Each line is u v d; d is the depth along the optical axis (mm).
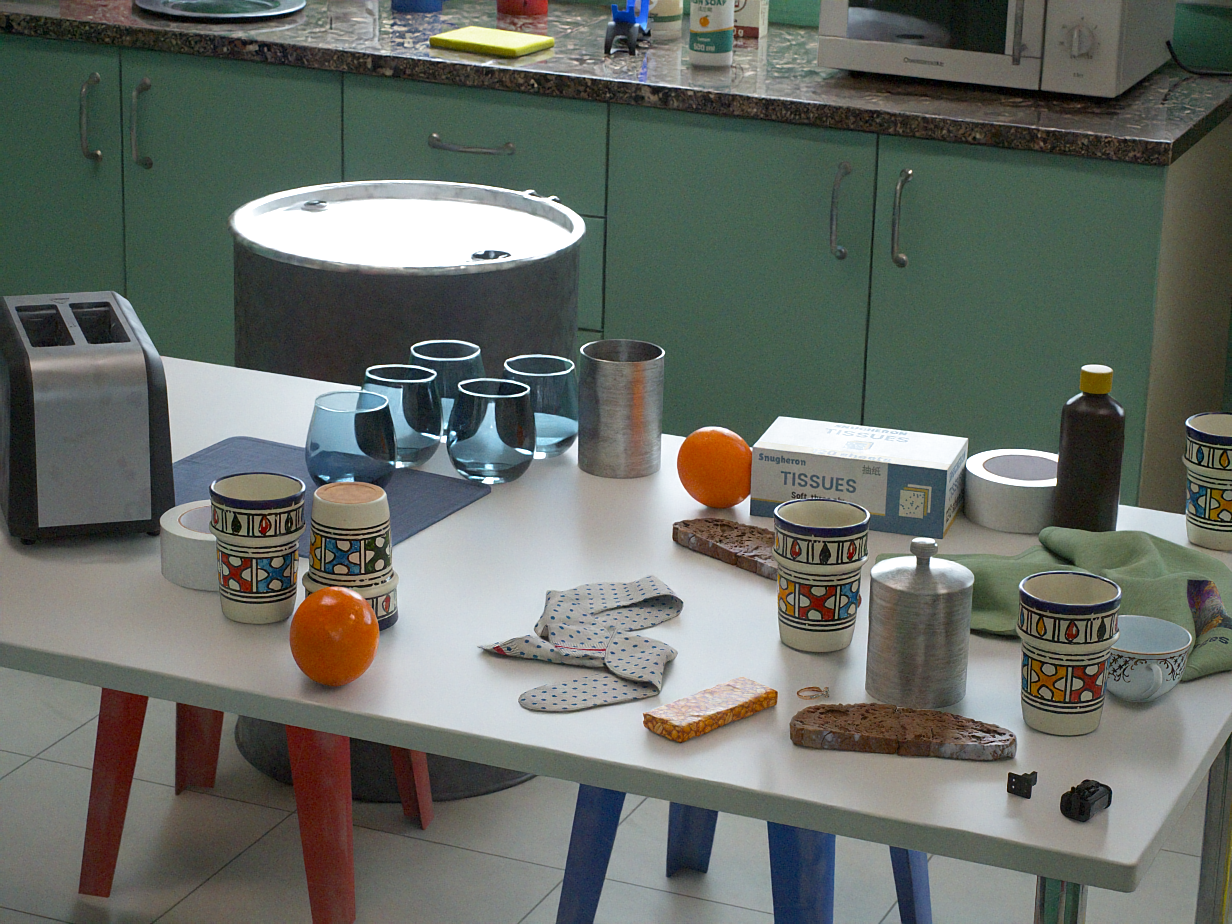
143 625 2692
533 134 4745
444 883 3919
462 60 4754
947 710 2563
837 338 4644
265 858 3972
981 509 2995
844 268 4607
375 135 4852
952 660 2559
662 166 4676
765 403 4720
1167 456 4682
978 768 2453
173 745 4301
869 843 4065
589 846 3636
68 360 2833
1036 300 4505
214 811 4102
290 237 4108
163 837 4023
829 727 2487
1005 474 3060
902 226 4553
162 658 2622
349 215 4230
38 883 3887
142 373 2842
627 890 3915
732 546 2886
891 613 2548
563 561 2873
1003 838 2332
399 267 3907
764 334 4688
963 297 4547
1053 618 2480
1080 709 2508
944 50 4624
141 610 2726
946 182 4508
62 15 5015
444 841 4035
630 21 4845
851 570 2652
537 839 4048
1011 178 4468
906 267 4569
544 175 4757
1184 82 4749
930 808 2379
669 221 4697
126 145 5035
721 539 2904
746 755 2464
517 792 4186
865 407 4657
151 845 3999
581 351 3099
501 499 3034
